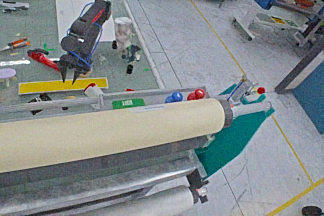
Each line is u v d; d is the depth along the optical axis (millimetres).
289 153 2633
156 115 537
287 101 3314
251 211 1987
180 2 4133
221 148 1025
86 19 912
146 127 515
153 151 882
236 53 3637
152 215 874
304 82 3291
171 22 3551
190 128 575
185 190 982
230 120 650
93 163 771
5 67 1054
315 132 3097
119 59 1364
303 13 4234
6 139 382
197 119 582
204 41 3521
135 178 943
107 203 1645
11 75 966
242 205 1999
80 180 867
